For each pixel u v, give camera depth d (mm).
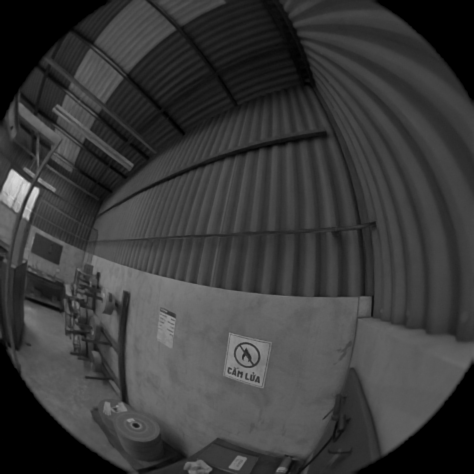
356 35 145
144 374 959
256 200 1116
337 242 771
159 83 1528
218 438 447
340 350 549
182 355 899
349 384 332
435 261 161
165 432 584
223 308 919
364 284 640
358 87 383
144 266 1473
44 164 757
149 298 1256
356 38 159
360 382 283
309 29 450
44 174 2022
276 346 700
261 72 1495
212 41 1046
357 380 299
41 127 537
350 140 769
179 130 2305
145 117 2013
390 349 195
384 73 172
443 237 147
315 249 815
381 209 533
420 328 175
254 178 1239
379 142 403
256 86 1722
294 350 652
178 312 1055
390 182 374
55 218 2563
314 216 884
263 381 632
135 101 1684
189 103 1944
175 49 1076
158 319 1119
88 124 1740
